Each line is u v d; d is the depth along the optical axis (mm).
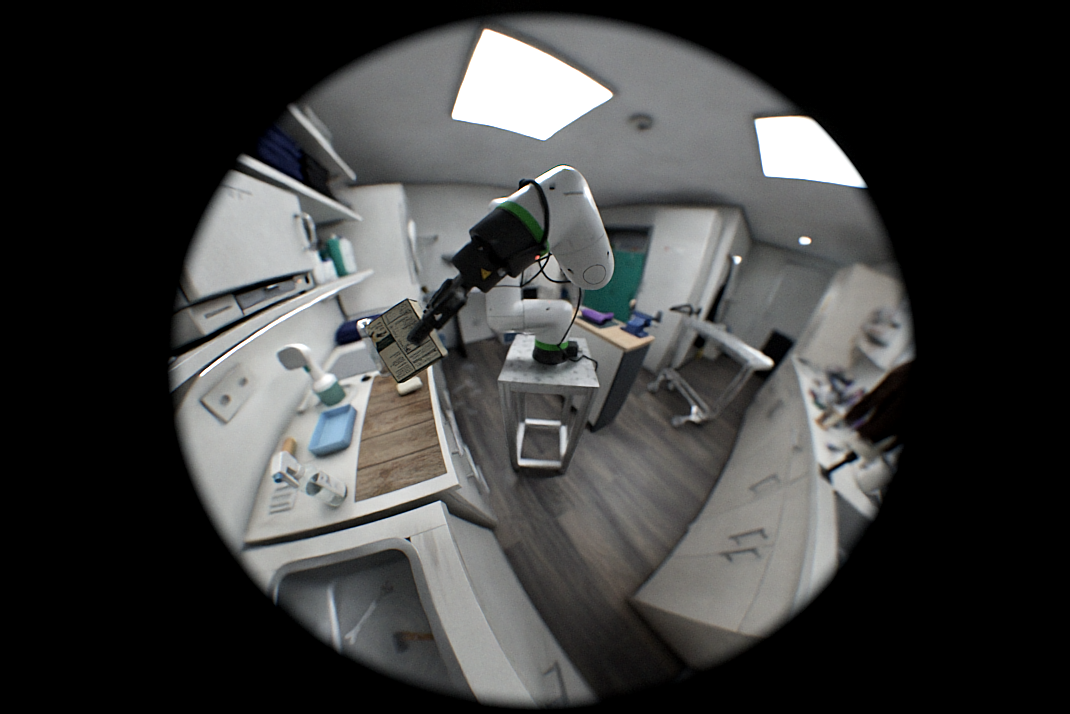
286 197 172
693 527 682
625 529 815
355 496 261
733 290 2340
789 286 1687
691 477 1053
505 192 1741
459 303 201
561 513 917
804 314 1542
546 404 1710
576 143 790
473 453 1237
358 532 205
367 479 301
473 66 218
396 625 133
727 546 368
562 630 386
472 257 207
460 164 1053
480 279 223
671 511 870
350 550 172
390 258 928
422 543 224
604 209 2317
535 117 540
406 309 227
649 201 1687
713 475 1035
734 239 1286
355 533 202
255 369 274
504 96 388
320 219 460
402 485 311
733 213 1095
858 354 536
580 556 703
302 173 214
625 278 2076
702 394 1857
